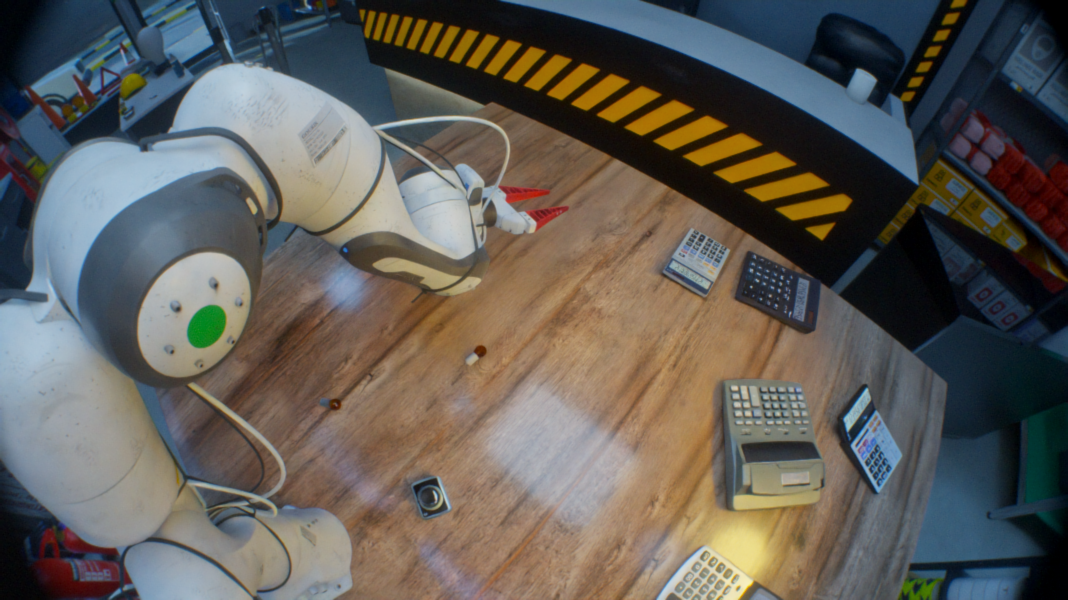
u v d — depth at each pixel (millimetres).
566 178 996
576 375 708
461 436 643
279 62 2100
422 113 1802
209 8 3488
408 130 2011
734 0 1806
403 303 786
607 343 743
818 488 529
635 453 629
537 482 603
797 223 881
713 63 768
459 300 792
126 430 150
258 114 179
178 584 186
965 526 977
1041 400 732
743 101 773
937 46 1128
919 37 1186
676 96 886
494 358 724
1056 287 694
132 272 105
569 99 1124
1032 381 683
